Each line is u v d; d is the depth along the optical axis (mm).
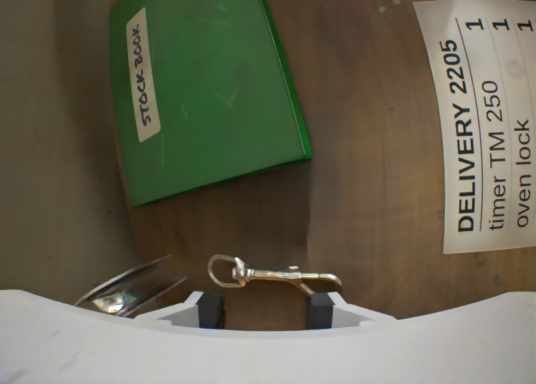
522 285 86
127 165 165
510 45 68
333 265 135
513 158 81
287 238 144
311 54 116
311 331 50
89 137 187
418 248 112
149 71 140
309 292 137
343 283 131
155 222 194
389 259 120
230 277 169
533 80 66
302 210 137
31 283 121
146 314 66
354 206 124
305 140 126
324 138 124
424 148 103
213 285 179
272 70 106
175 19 123
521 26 61
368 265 126
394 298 122
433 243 108
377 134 112
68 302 147
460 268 103
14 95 115
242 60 111
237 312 174
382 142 111
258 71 109
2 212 108
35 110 134
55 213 151
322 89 118
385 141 111
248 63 110
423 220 109
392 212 116
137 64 144
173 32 126
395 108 105
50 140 149
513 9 60
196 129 131
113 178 211
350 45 107
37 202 137
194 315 79
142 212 200
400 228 115
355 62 108
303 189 134
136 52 143
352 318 73
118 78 156
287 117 108
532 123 72
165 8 125
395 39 96
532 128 73
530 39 61
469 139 91
